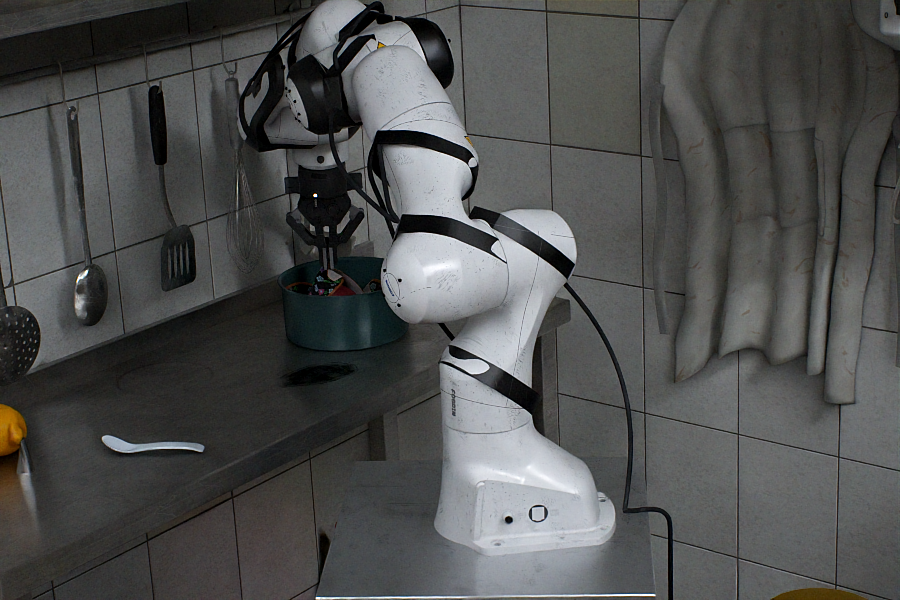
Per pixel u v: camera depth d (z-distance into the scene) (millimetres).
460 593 2016
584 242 3325
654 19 3099
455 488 2134
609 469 2328
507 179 3397
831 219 2946
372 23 2295
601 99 3212
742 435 3224
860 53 2863
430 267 1999
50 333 2684
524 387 2101
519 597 2005
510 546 2105
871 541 3115
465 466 2117
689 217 3113
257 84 2513
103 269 2749
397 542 2150
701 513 3329
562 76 3252
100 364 2737
